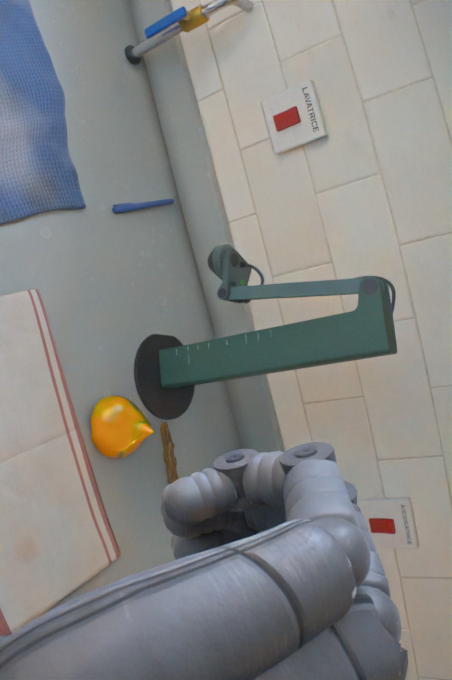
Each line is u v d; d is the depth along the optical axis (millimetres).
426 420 779
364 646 79
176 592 71
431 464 787
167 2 842
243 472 120
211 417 883
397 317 772
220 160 870
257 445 922
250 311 893
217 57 833
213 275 899
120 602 69
